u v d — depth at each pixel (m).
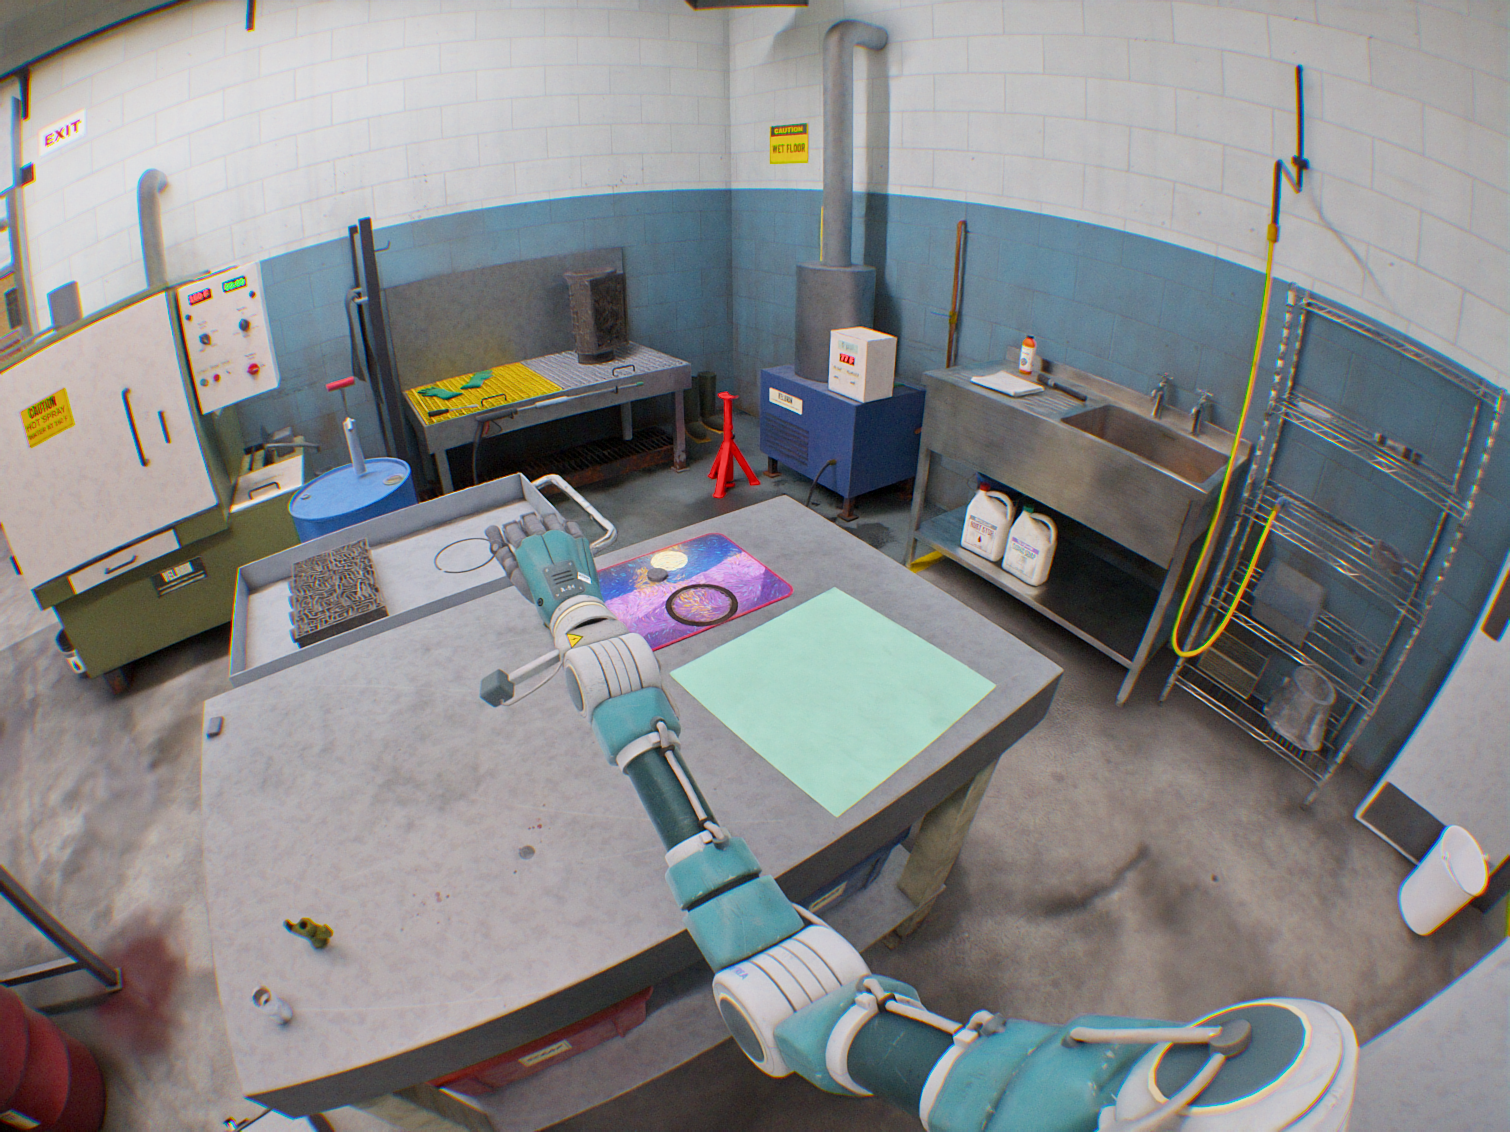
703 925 0.429
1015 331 2.584
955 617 1.094
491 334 3.441
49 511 1.504
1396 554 1.256
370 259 2.072
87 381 1.448
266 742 0.831
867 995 0.316
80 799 1.528
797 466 3.382
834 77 2.382
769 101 3.197
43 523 1.497
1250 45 1.065
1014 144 2.153
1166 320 1.949
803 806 0.778
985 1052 0.217
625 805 0.782
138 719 1.950
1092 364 2.318
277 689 0.934
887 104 2.575
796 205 3.407
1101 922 1.388
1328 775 1.426
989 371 2.479
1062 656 2.332
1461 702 0.992
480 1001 0.546
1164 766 1.817
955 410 2.321
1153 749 1.888
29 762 1.591
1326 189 1.136
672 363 3.411
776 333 4.005
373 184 2.629
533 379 3.282
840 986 0.376
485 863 0.698
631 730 0.517
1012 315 2.563
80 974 0.953
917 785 0.802
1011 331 2.602
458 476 3.763
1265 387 1.683
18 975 0.727
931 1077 0.231
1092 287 2.172
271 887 0.621
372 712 0.904
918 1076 0.242
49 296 1.525
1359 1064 0.441
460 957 0.588
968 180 2.435
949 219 2.620
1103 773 1.832
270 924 0.576
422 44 2.316
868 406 2.916
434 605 1.158
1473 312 0.803
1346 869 1.266
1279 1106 0.082
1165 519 1.714
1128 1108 0.127
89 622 1.879
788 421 3.316
